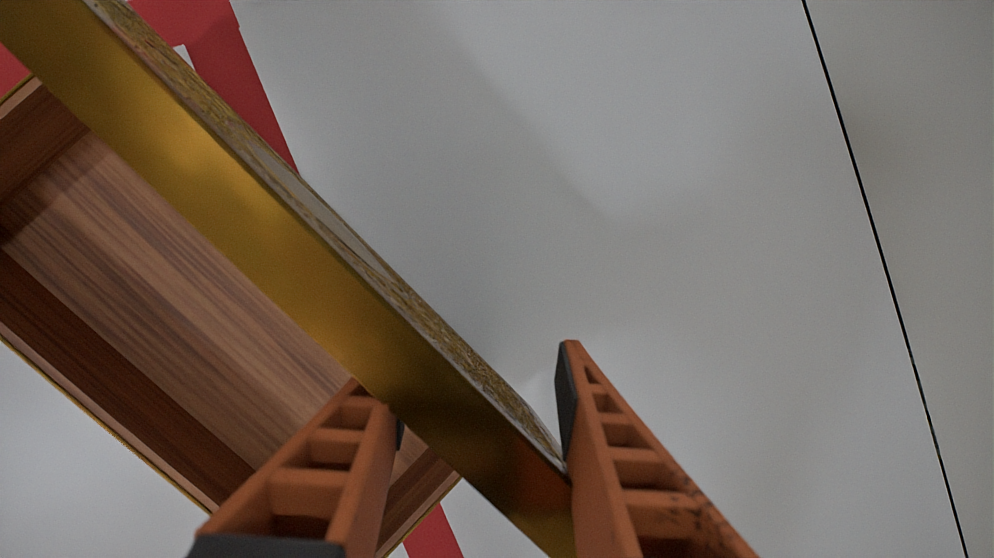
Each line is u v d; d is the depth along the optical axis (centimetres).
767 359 29.1
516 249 25.8
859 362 30.4
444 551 25.6
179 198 9.8
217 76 22.6
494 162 25.4
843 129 86.7
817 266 29.5
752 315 28.8
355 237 17.2
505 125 25.5
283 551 7.4
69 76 9.4
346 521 7.9
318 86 23.6
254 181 10.0
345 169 24.0
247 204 10.1
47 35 9.2
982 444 29.1
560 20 25.8
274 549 7.4
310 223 10.5
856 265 30.1
